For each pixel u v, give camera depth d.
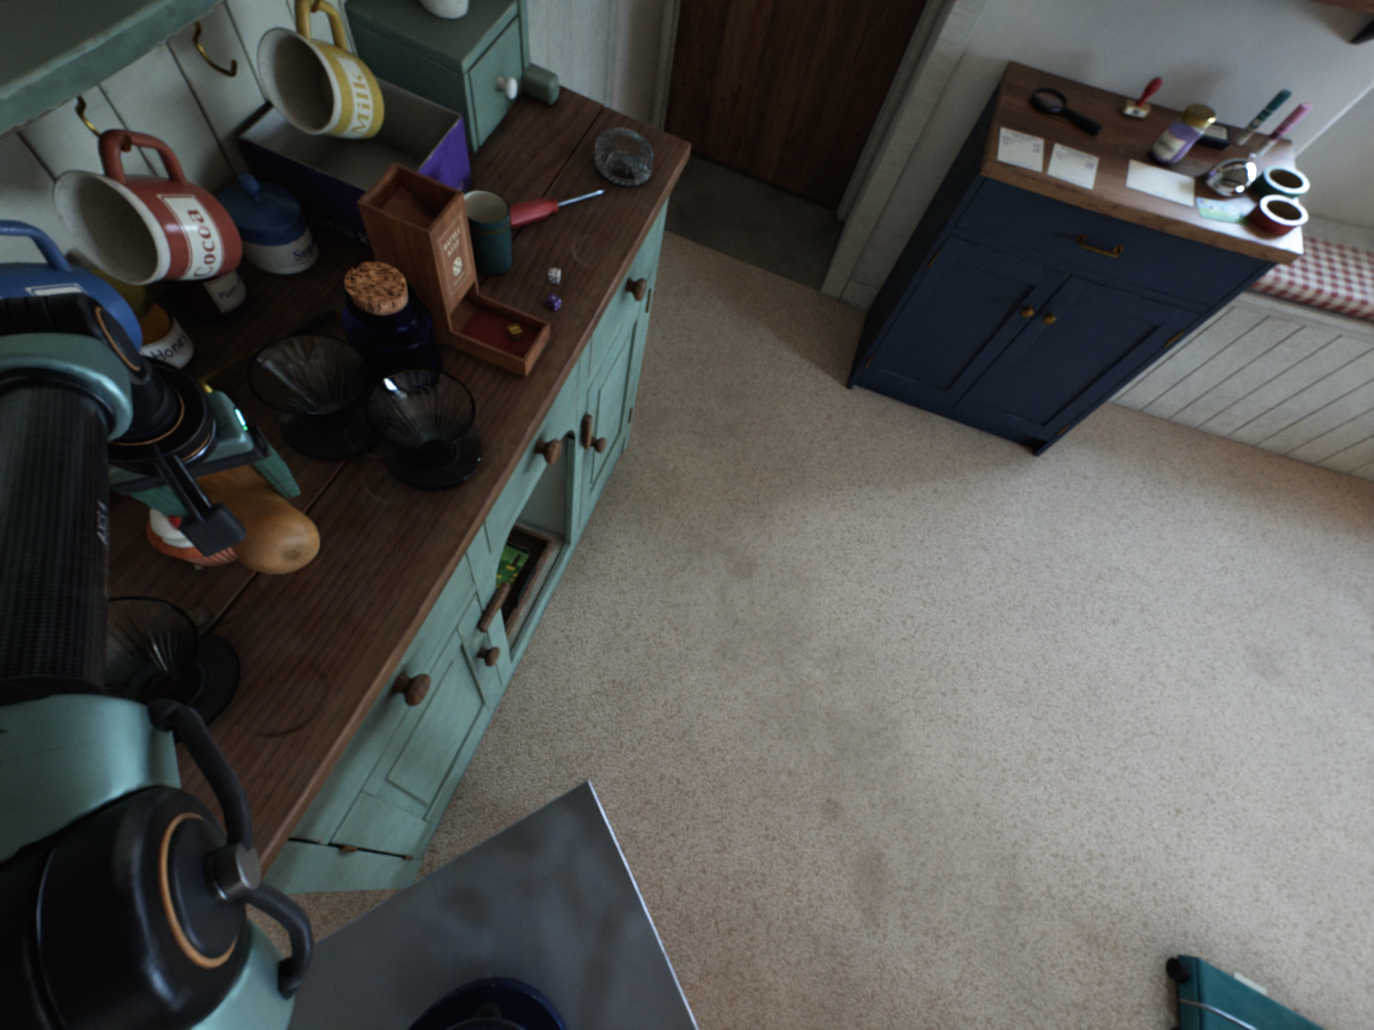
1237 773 1.788
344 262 0.917
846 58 2.244
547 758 1.495
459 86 0.990
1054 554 2.026
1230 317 2.044
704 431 2.020
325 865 0.812
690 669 1.651
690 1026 0.634
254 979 0.211
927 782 1.627
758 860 1.476
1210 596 2.045
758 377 2.165
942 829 1.582
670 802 1.498
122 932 0.165
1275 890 1.665
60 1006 0.161
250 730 0.633
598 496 1.802
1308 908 1.660
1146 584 2.028
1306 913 1.654
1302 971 1.593
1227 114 1.726
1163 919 1.585
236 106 0.854
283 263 0.871
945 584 1.908
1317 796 1.798
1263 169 1.663
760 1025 1.345
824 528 1.928
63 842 0.177
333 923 1.304
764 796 1.541
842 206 2.583
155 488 0.484
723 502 1.909
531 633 1.587
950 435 2.188
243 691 0.648
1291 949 1.610
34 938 0.164
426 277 0.792
